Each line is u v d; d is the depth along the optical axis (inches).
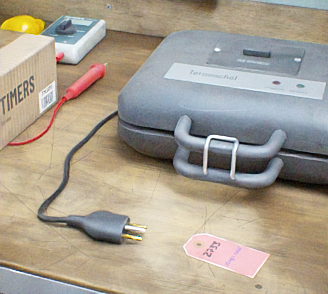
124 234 27.64
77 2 48.00
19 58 34.27
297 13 43.47
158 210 29.89
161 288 25.65
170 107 31.00
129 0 46.70
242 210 30.02
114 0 47.05
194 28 46.07
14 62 33.84
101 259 27.00
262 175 29.17
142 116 31.38
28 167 32.64
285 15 43.76
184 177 32.18
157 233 28.50
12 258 26.94
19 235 28.19
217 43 35.88
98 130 35.85
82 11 48.17
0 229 28.50
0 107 33.05
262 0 44.56
